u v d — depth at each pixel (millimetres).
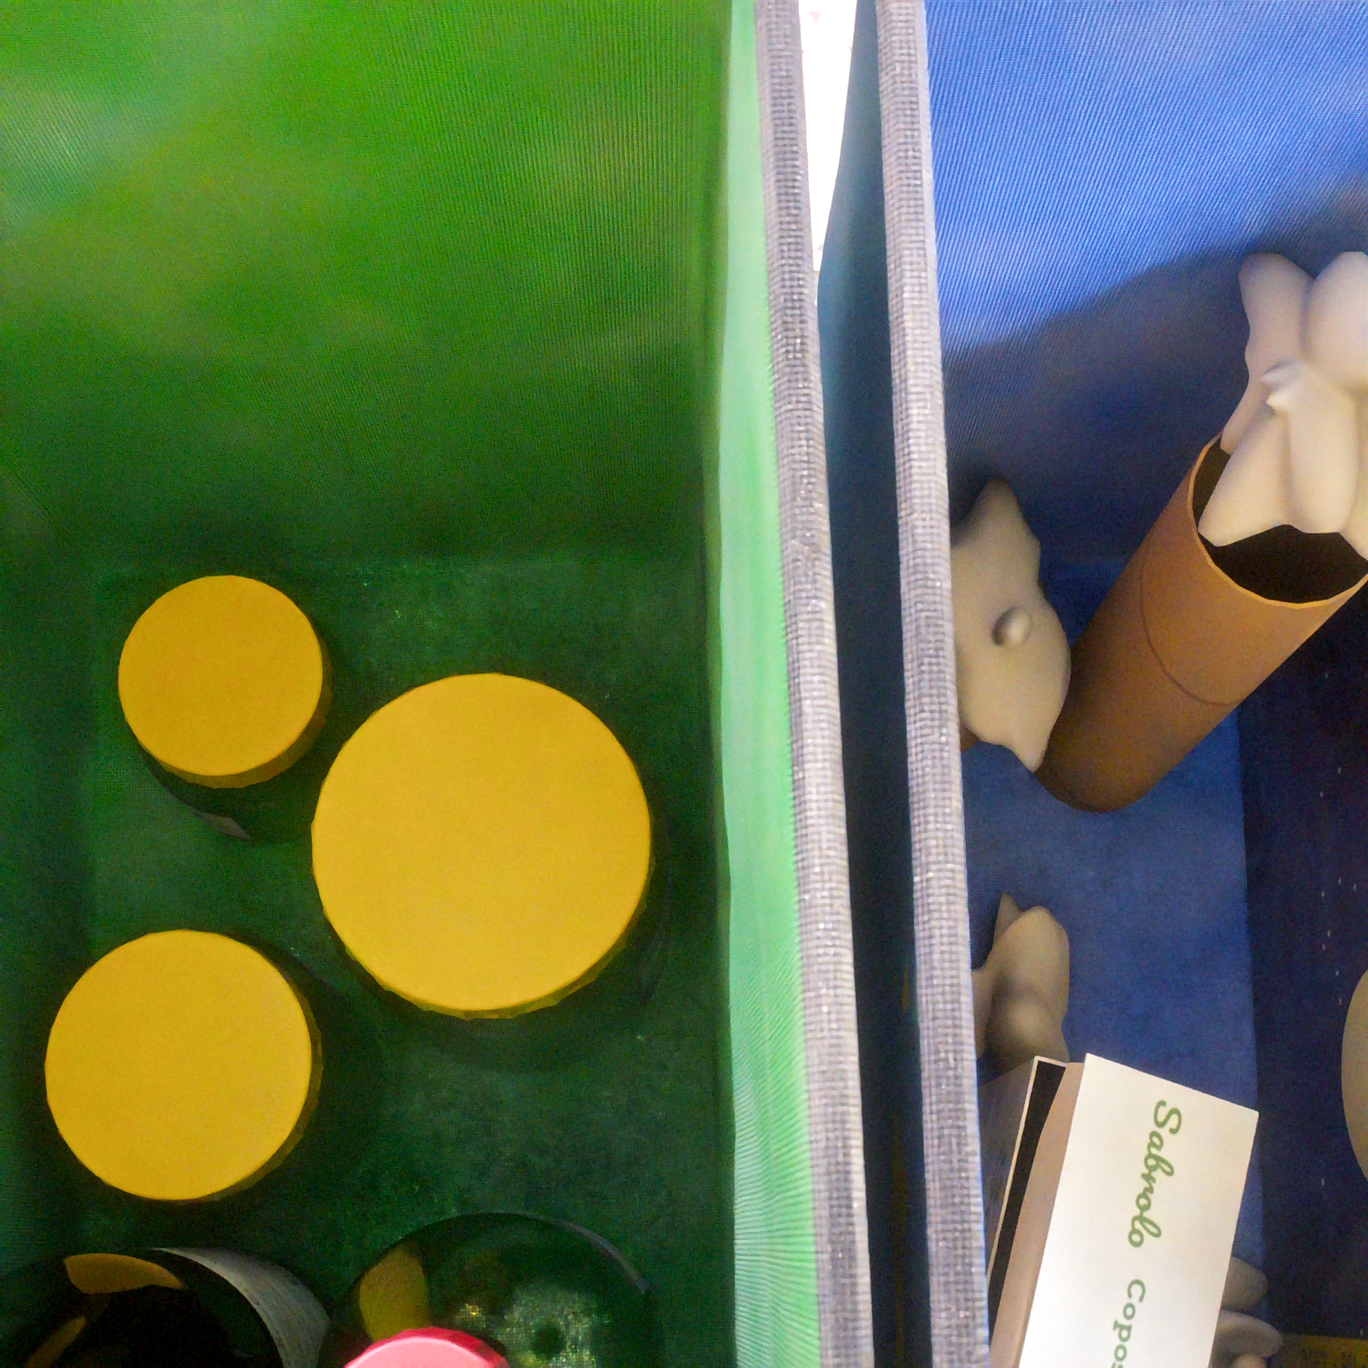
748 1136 397
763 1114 356
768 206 285
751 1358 411
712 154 433
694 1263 652
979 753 686
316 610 695
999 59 399
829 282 447
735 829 379
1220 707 551
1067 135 428
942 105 415
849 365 410
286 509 646
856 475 385
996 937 654
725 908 503
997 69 403
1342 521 433
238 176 445
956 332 521
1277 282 456
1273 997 650
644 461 618
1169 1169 479
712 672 500
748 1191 399
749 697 333
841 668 450
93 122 421
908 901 320
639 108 426
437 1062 664
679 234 479
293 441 591
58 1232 626
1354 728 600
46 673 635
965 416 572
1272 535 536
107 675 690
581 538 683
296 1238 653
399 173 448
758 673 314
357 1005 668
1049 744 651
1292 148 434
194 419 573
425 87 415
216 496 632
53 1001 627
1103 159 437
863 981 416
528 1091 663
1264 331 454
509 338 529
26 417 568
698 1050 666
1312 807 626
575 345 535
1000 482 591
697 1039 666
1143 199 454
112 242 471
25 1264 587
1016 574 568
